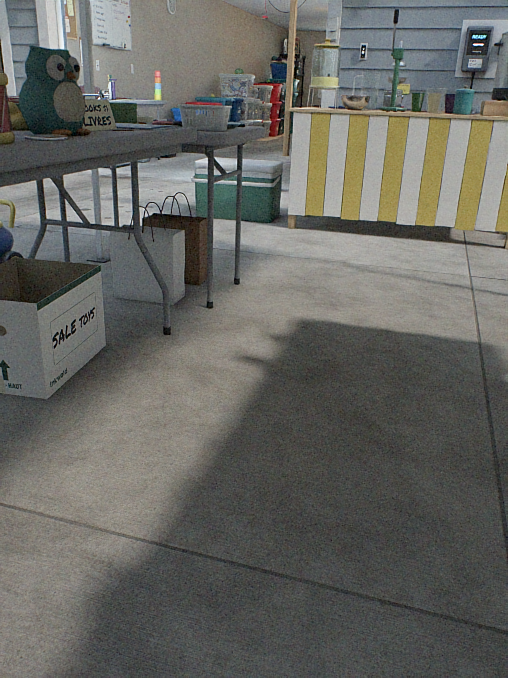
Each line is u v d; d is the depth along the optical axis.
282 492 1.373
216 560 1.171
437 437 1.619
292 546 1.210
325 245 3.663
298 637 1.007
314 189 3.934
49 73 1.438
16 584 1.094
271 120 12.735
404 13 4.827
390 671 0.953
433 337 2.300
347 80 5.129
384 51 4.969
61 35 5.927
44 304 1.674
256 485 1.394
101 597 1.072
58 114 1.473
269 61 14.070
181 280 2.608
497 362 2.099
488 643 1.008
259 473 1.439
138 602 1.065
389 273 3.123
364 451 1.543
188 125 2.322
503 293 2.861
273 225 4.172
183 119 2.234
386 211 3.847
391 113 3.626
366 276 3.056
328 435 1.610
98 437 1.564
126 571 1.132
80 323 1.908
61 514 1.277
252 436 1.593
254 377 1.925
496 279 3.083
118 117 2.374
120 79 7.791
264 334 2.273
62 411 1.683
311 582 1.126
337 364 2.039
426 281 3.007
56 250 3.340
